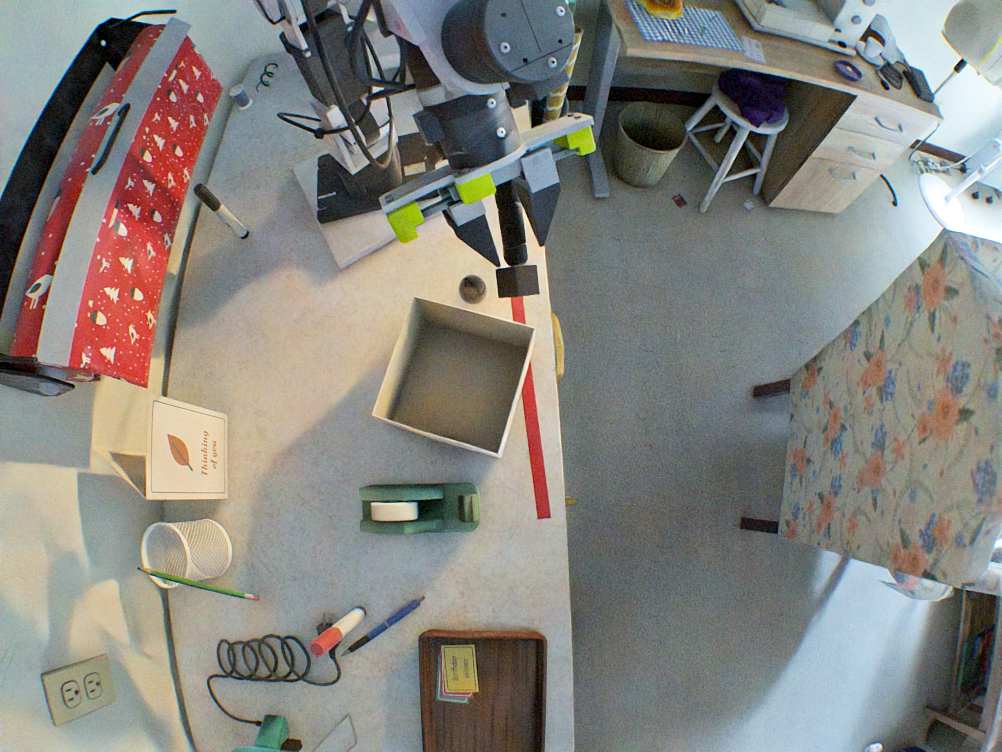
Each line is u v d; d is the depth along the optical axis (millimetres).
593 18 1336
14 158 268
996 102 1161
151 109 370
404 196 284
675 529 1342
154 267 415
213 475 499
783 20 857
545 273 586
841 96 998
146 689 402
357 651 476
